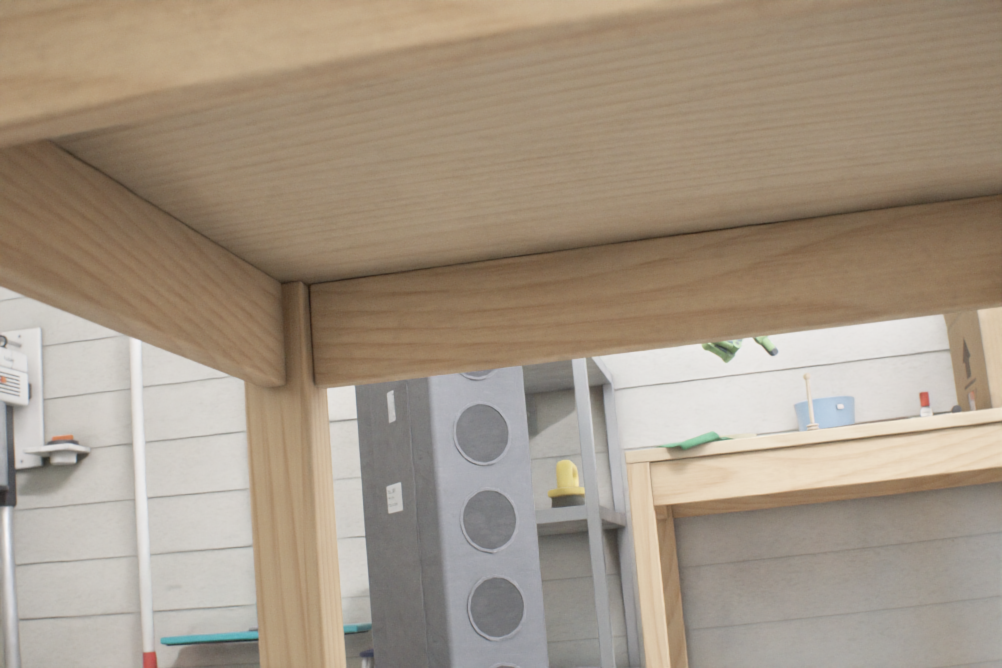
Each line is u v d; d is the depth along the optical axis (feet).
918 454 6.072
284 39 1.125
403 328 2.713
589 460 6.508
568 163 2.139
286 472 2.662
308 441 2.666
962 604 7.425
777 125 2.036
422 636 4.665
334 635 2.655
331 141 1.937
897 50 1.762
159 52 1.148
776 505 7.644
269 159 1.988
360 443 5.278
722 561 7.733
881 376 7.751
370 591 5.167
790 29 1.668
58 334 8.853
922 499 7.576
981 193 2.518
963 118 2.064
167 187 2.068
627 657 7.744
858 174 2.330
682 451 6.272
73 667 8.400
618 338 2.623
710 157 2.169
